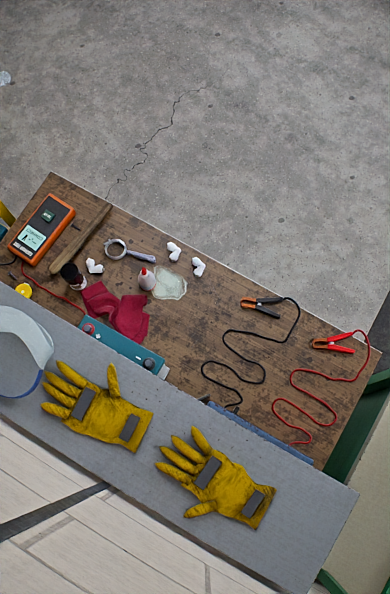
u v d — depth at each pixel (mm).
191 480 947
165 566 690
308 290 2416
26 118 2669
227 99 2671
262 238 2482
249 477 950
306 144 2599
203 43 2762
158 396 997
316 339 1476
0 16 2844
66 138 2634
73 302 1532
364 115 2636
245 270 2445
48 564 470
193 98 2676
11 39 2800
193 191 2547
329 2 2822
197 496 942
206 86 2693
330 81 2690
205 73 2713
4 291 1053
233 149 2599
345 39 2756
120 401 986
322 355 1480
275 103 2661
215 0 2835
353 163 2570
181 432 980
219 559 930
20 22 2828
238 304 1521
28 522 540
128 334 1489
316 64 2717
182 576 688
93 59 2751
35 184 2575
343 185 2541
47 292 1541
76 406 973
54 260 1565
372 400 1753
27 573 425
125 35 2786
